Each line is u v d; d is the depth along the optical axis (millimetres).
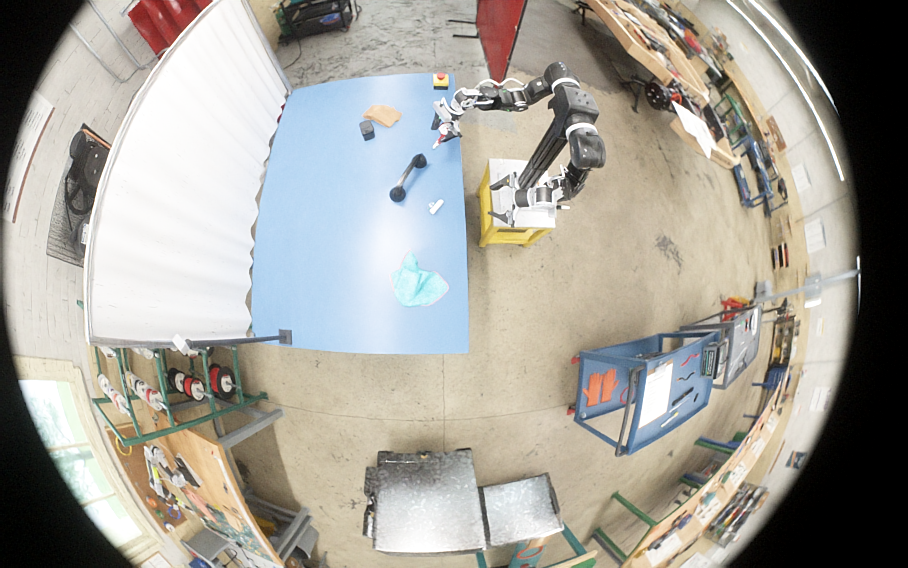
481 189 1791
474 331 1765
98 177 372
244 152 984
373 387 1693
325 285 1085
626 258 1854
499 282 1821
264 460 1530
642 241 1881
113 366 546
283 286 1082
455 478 1173
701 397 886
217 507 642
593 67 2253
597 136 675
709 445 1122
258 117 1048
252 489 1430
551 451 1587
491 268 1837
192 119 598
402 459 1309
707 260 1856
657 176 2003
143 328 417
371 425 1641
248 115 965
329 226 1128
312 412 1646
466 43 2241
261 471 1500
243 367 1687
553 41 2314
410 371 1717
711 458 1230
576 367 1712
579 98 679
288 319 1058
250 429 1169
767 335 1594
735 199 2032
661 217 1925
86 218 319
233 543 540
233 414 1601
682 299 1787
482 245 1801
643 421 893
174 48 316
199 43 447
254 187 1120
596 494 1449
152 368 941
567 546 1272
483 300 1800
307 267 1097
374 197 1151
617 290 1809
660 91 1402
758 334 886
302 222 1131
